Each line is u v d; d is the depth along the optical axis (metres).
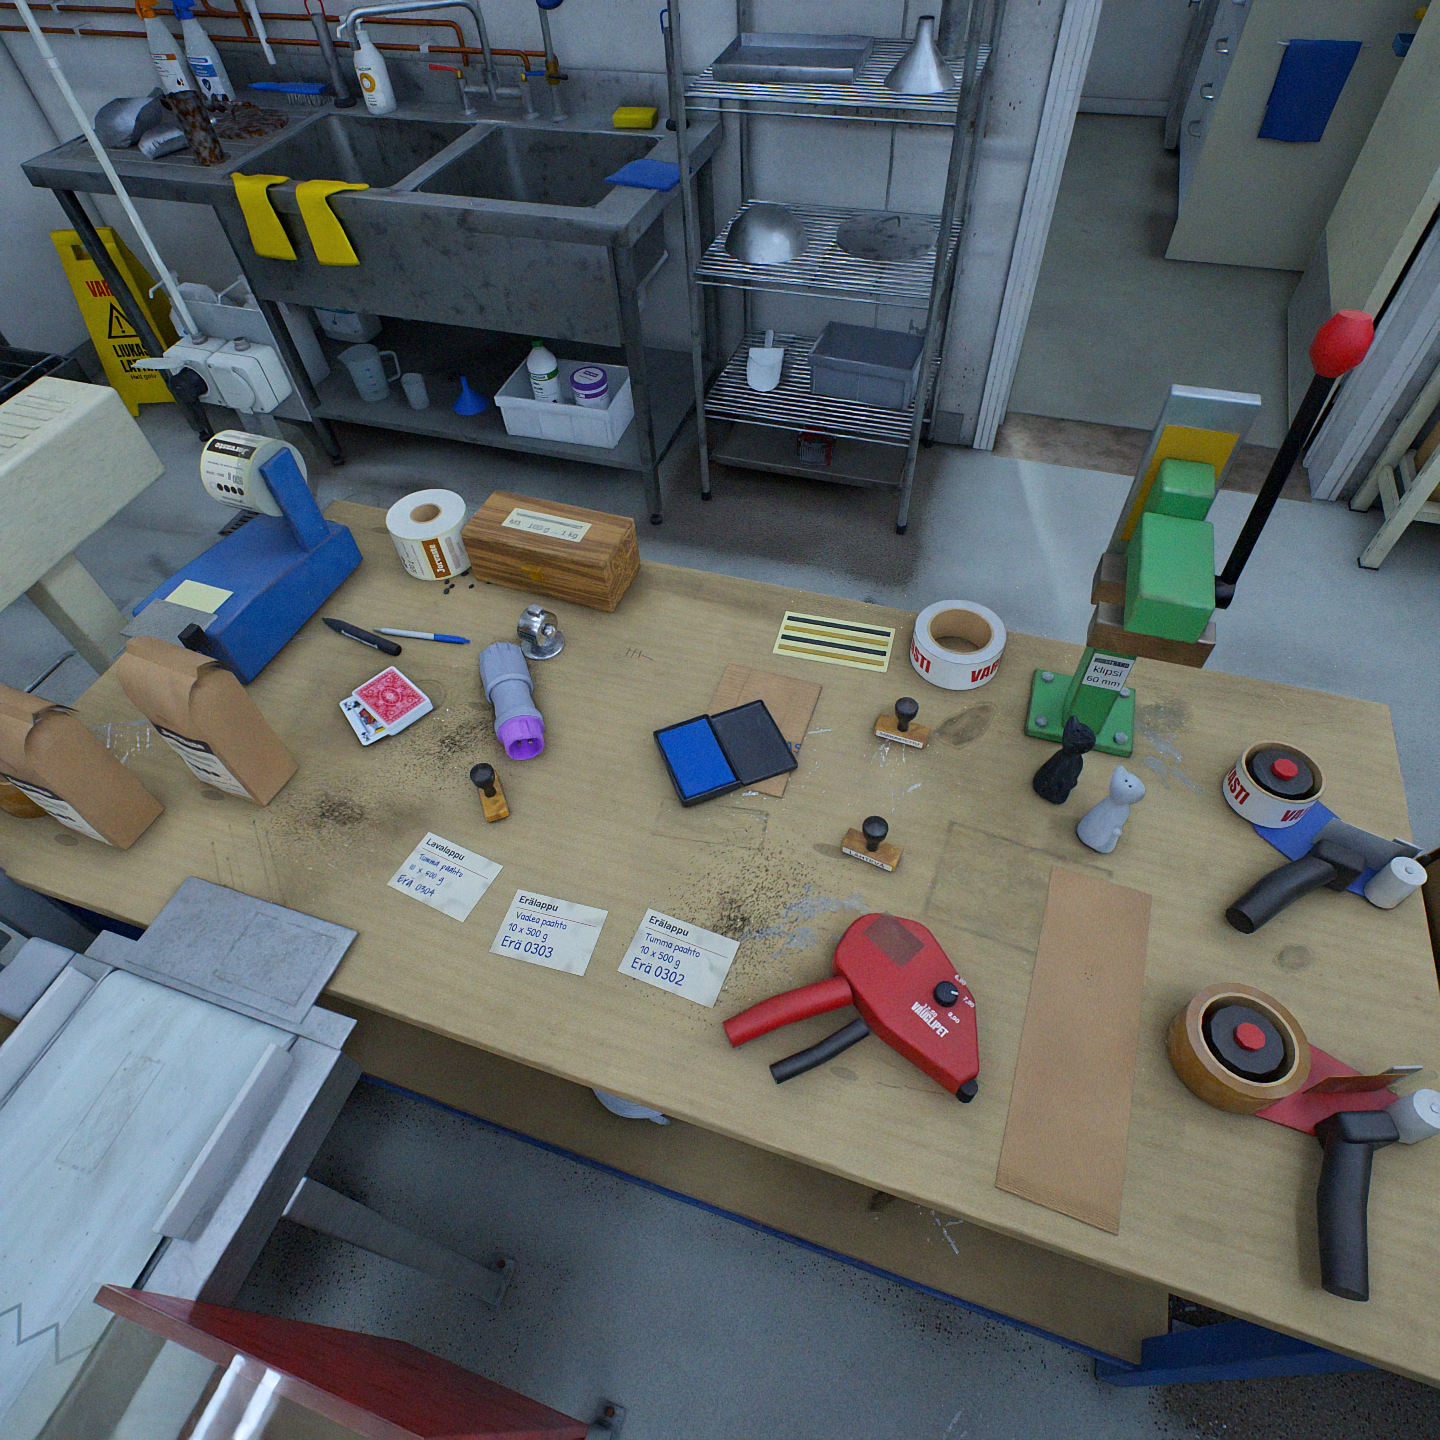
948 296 2.475
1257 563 2.440
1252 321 3.253
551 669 1.147
